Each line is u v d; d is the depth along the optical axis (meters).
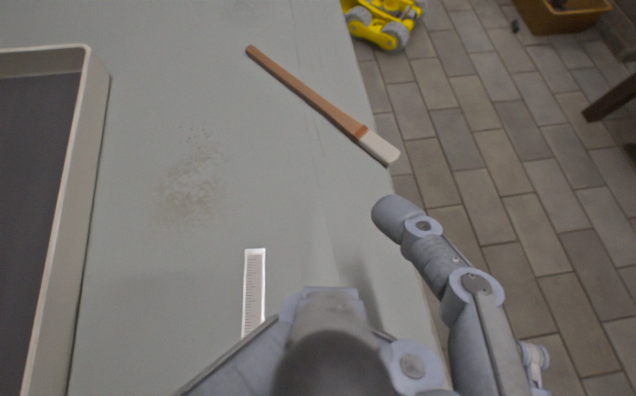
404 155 1.162
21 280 0.210
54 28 0.321
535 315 0.943
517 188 1.123
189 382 0.079
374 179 0.262
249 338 0.088
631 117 1.286
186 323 0.211
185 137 0.272
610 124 1.261
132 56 0.309
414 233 0.125
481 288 0.099
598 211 1.097
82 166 0.233
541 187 1.128
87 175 0.238
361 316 0.061
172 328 0.209
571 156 1.189
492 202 1.096
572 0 1.511
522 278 0.988
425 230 0.126
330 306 0.066
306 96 0.287
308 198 0.252
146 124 0.276
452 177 1.136
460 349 0.086
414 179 1.126
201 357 0.203
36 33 0.317
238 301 0.218
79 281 0.213
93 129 0.253
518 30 1.449
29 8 0.331
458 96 1.291
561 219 1.079
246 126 0.279
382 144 0.266
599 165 1.177
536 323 0.934
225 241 0.235
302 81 0.304
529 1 1.447
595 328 0.935
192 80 0.299
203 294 0.219
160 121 0.278
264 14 0.342
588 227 1.070
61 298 0.195
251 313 0.211
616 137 1.235
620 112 1.289
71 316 0.202
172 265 0.226
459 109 1.264
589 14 1.371
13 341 0.195
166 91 0.292
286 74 0.297
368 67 1.340
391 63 1.355
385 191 0.258
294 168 0.263
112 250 0.229
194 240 0.235
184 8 0.341
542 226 1.065
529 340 0.914
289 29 0.333
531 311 0.948
